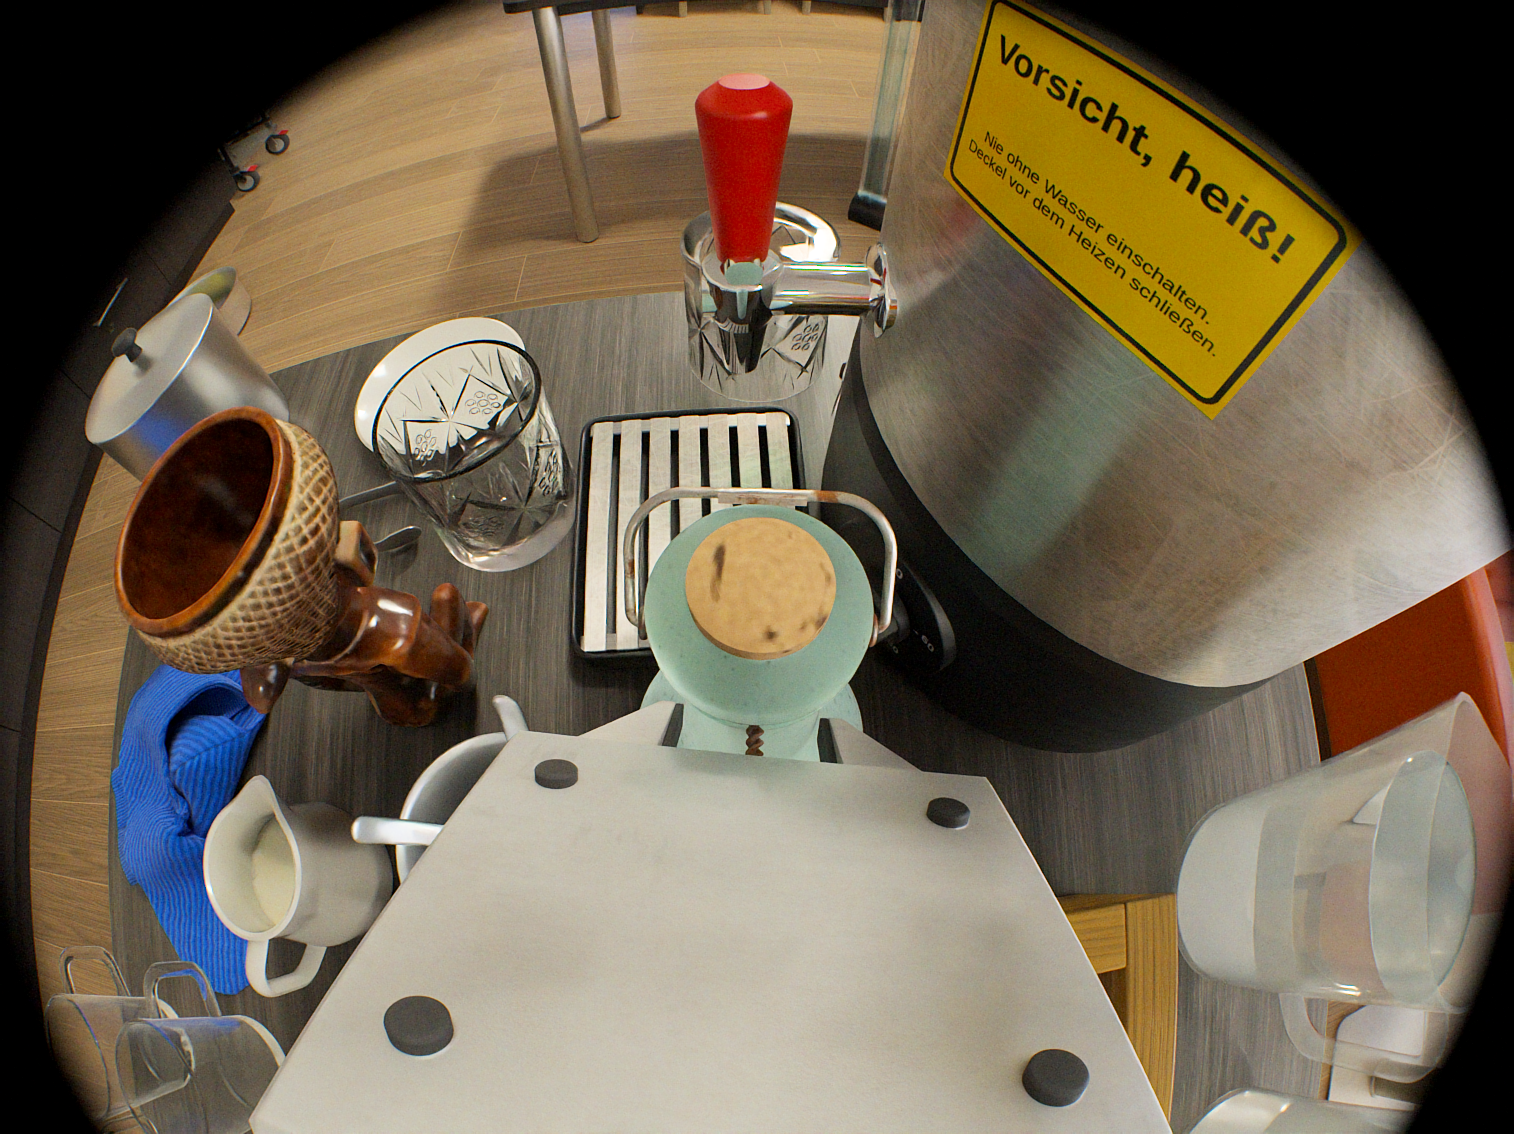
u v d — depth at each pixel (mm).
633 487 343
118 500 1217
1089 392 129
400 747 332
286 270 1395
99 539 1191
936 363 172
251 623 155
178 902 303
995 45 78
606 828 85
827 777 104
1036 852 325
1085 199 91
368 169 1521
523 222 1392
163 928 298
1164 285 92
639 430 352
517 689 340
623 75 1632
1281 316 76
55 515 1049
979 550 212
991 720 307
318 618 191
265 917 257
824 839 88
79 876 996
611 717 338
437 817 256
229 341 291
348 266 1378
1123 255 94
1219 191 66
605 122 1528
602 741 108
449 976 57
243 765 319
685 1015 57
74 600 1152
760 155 128
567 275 1334
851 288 182
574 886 73
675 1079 50
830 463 312
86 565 1174
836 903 75
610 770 99
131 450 264
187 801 301
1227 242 73
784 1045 55
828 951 67
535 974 59
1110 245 94
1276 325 78
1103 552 168
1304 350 78
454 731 335
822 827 90
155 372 247
